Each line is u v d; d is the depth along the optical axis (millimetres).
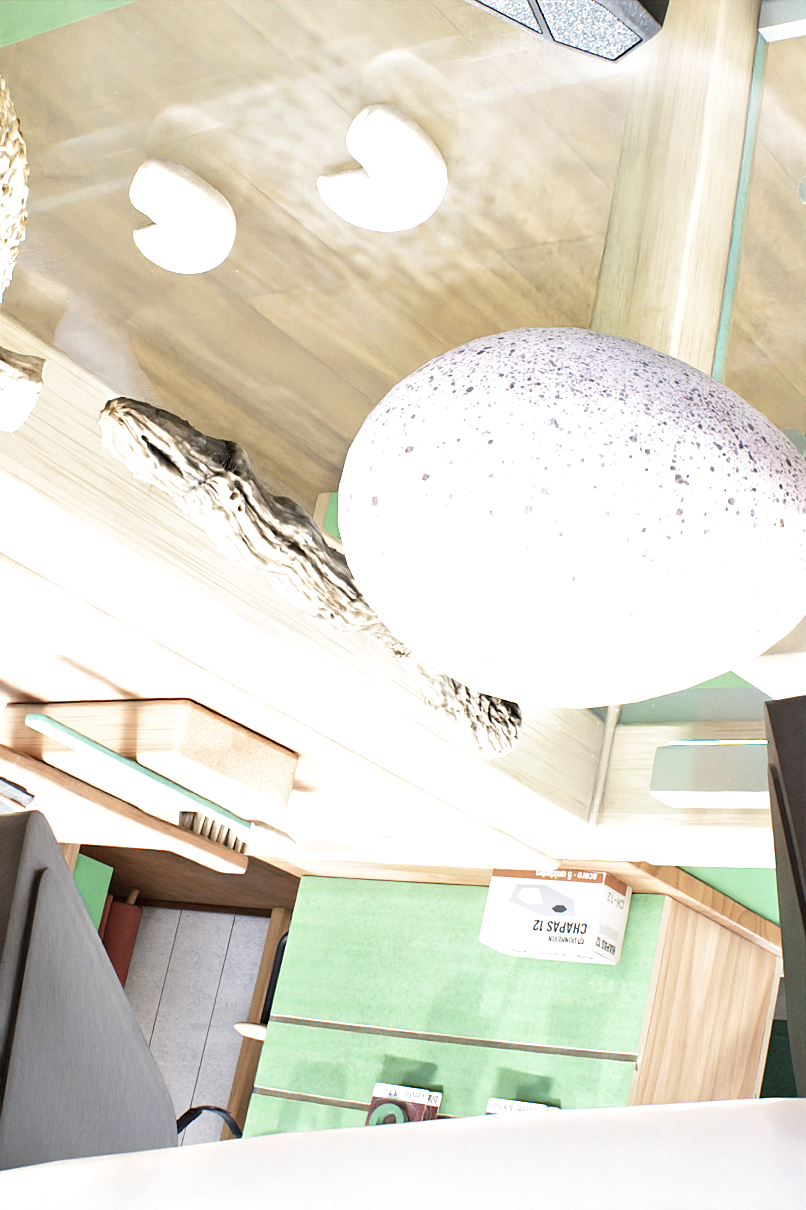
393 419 292
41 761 602
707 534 281
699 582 282
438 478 282
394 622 297
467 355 295
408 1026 2390
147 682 563
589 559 277
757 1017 2423
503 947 2262
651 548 278
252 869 5796
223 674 542
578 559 277
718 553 282
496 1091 2271
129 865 6209
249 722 580
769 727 65
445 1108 2304
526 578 278
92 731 589
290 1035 2495
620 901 2231
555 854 665
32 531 465
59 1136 64
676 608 282
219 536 387
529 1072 2256
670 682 294
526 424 280
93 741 556
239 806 597
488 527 279
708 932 2330
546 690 292
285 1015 2515
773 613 292
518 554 278
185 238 291
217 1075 6234
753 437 291
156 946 6644
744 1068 2389
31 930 65
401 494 286
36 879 67
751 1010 2410
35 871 67
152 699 580
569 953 2214
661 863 642
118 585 488
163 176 285
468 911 2413
